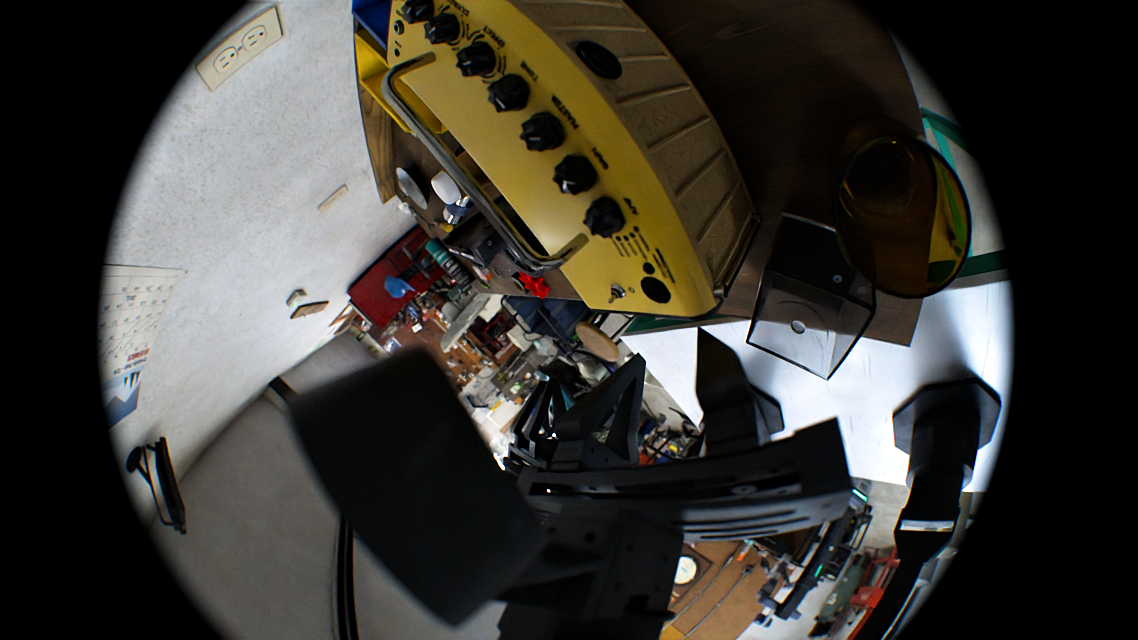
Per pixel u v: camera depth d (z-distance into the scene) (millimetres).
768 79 76
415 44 79
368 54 170
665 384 668
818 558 869
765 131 107
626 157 89
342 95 243
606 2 69
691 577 2139
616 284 159
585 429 126
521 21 56
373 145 461
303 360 2245
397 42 80
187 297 183
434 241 924
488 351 5427
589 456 121
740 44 67
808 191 113
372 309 1825
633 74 85
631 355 1593
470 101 106
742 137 123
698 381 92
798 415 340
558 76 72
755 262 194
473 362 6020
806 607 1449
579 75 71
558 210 142
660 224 104
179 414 228
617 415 159
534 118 87
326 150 350
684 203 107
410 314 5029
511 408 6711
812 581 769
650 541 64
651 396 3301
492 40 64
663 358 575
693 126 106
